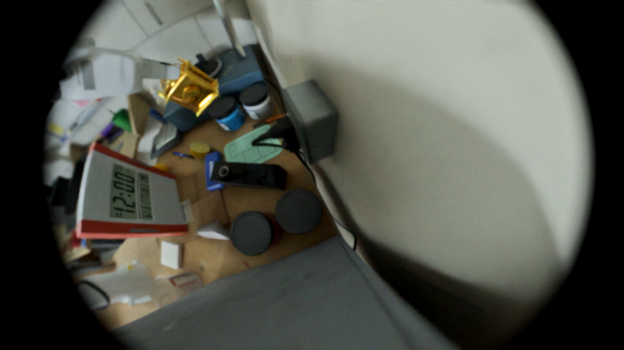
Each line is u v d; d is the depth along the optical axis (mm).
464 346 51
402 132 74
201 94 186
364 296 69
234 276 253
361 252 420
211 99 201
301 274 153
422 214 83
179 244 298
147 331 51
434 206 70
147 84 397
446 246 67
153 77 102
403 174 88
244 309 96
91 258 608
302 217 259
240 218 258
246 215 260
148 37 266
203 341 50
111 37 172
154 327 61
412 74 50
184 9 266
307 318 66
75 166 273
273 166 297
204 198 353
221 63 443
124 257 311
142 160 686
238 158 403
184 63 151
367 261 385
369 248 282
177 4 238
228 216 339
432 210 72
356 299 70
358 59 76
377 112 86
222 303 118
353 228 365
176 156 416
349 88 102
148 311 237
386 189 119
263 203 353
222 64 439
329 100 147
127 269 249
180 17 281
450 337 71
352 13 57
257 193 364
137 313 221
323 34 92
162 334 52
